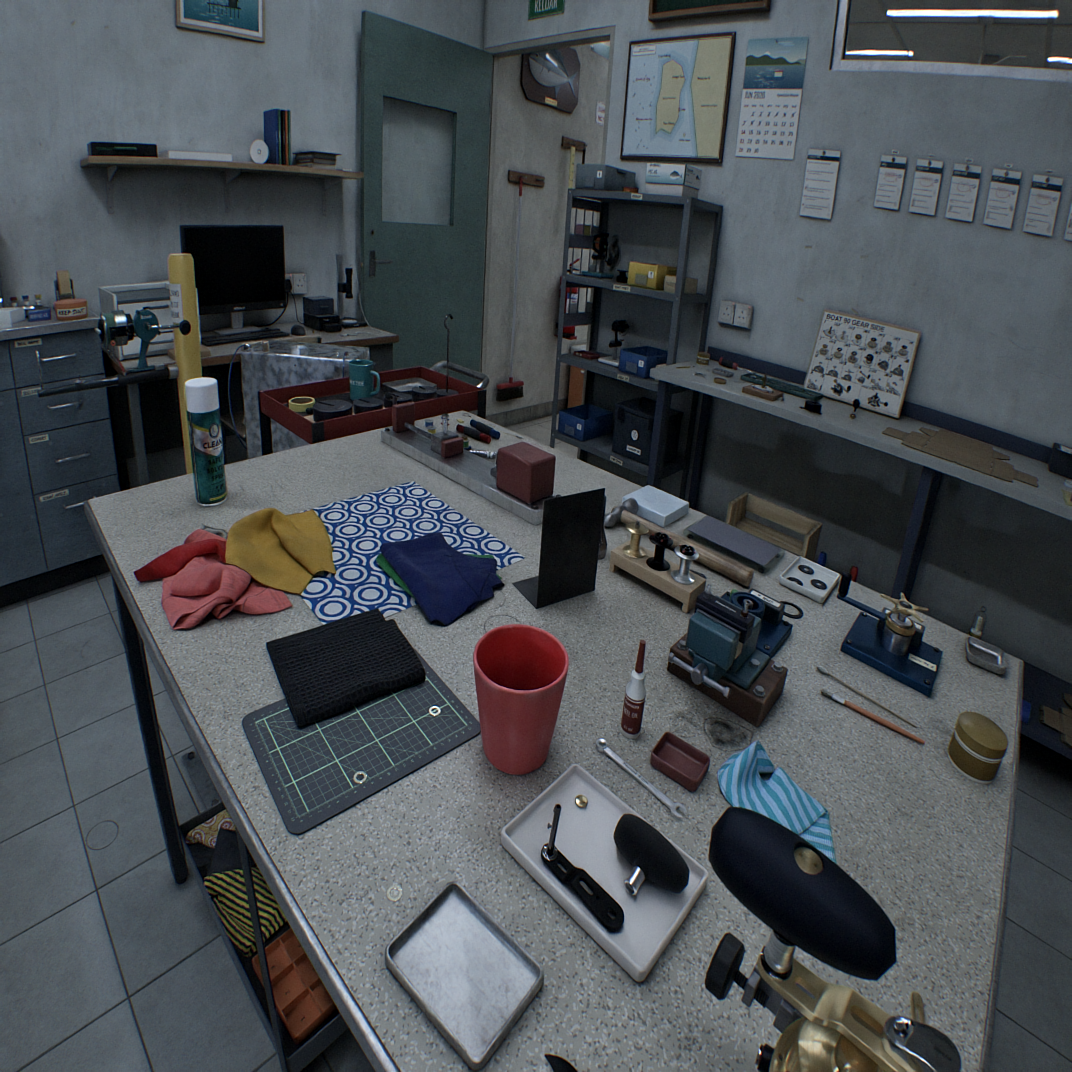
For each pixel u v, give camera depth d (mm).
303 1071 1027
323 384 1835
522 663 684
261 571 906
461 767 634
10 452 2061
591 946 480
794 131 2515
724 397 2409
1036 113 1865
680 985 456
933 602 2468
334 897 495
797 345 2708
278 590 882
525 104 4116
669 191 2732
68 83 2182
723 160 2781
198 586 834
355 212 3379
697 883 532
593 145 4763
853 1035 230
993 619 2297
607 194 2898
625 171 3001
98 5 2178
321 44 2957
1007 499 2188
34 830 1423
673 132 2919
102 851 1414
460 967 453
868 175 2341
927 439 2094
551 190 4536
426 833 560
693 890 526
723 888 533
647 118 3004
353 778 602
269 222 3021
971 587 2343
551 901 512
